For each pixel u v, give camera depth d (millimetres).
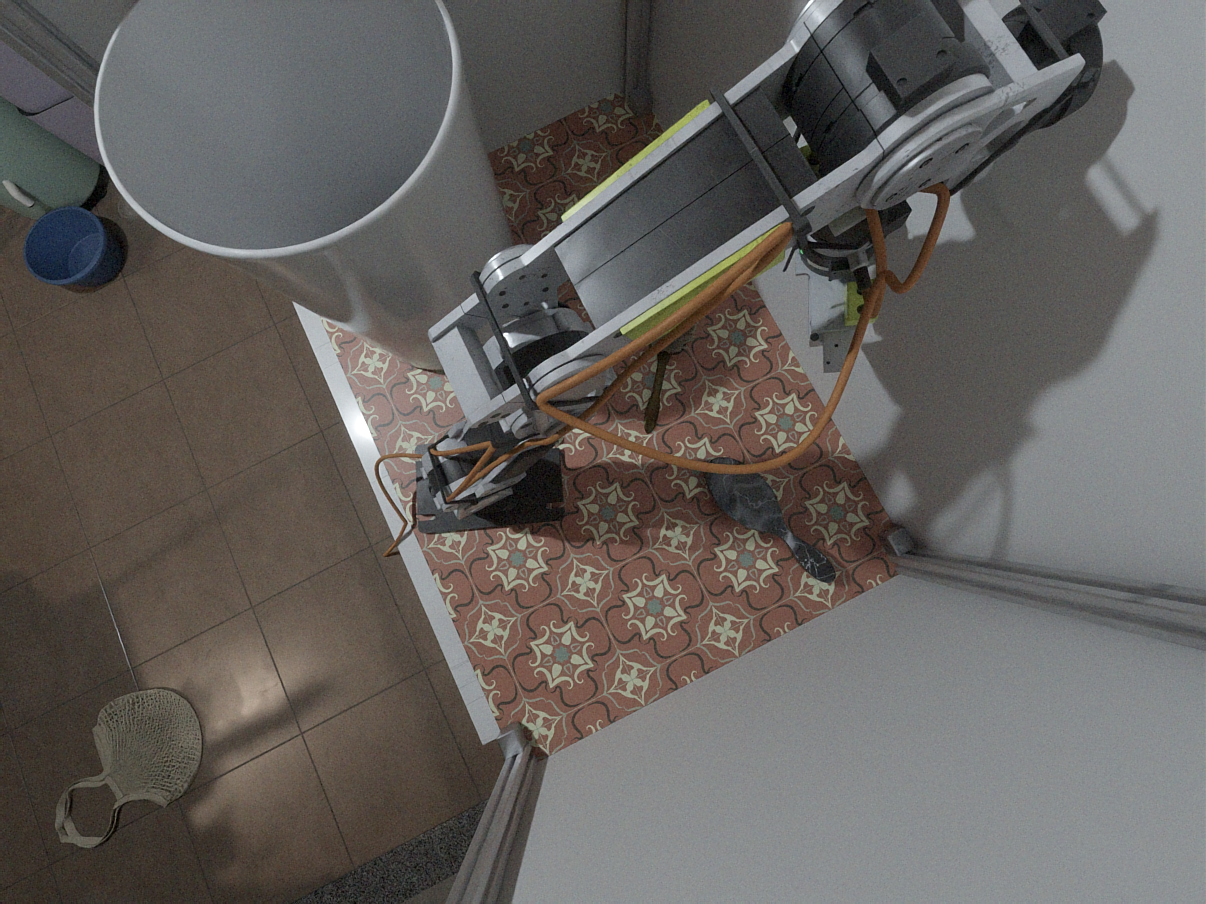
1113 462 333
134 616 1579
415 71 479
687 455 667
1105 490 348
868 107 176
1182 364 271
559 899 372
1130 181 256
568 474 669
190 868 1472
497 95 653
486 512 591
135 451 1653
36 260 1667
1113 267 280
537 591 650
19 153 1527
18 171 1549
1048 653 370
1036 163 292
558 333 311
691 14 537
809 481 656
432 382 694
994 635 422
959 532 524
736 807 374
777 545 647
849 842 299
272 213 531
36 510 1638
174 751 1496
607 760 539
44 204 1663
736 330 688
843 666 490
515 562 656
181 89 416
